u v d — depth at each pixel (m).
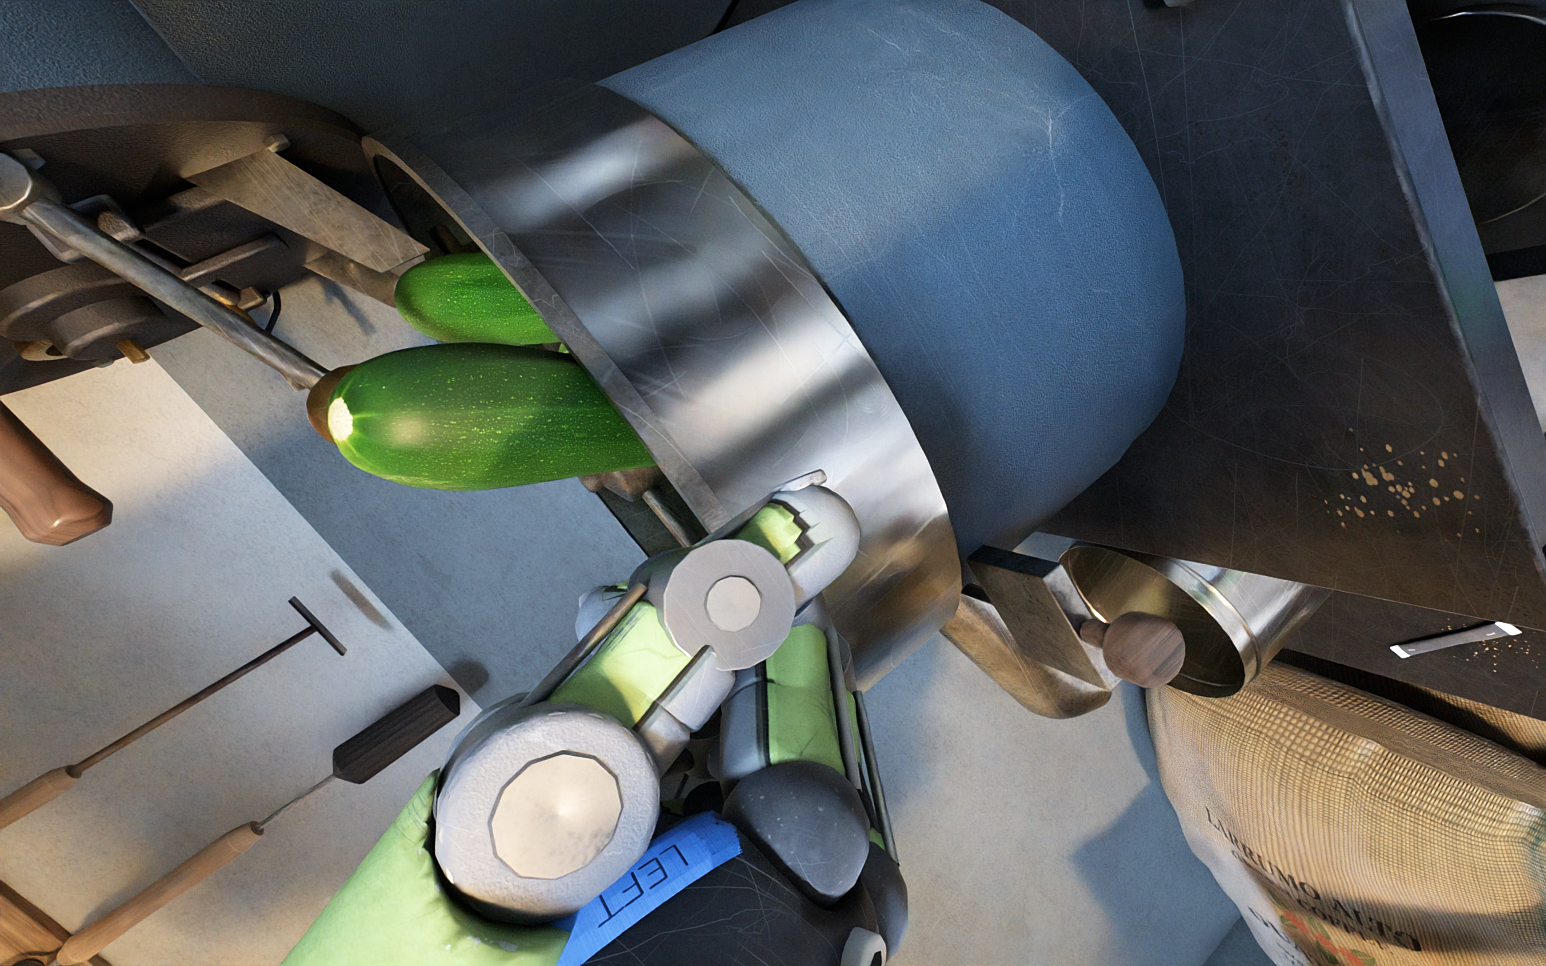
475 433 0.202
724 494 0.242
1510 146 0.536
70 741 0.601
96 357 0.362
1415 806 0.635
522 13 0.352
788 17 0.348
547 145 0.267
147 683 0.619
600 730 0.079
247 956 0.656
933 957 0.968
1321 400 0.338
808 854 0.080
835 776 0.089
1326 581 0.406
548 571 0.750
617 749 0.079
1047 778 1.040
